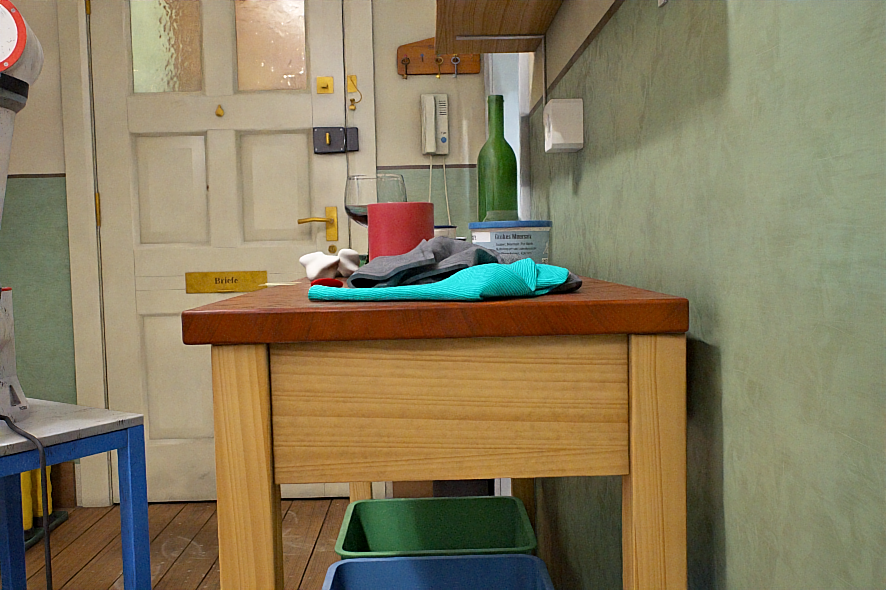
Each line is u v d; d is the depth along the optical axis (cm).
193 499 316.2
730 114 64.1
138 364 312.8
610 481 111.2
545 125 130.1
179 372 313.6
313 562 254.0
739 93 62.1
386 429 69.7
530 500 176.7
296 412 69.6
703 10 69.7
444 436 69.8
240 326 67.1
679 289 78.3
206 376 314.3
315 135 305.1
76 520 299.0
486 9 142.9
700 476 73.5
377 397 69.6
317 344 69.2
